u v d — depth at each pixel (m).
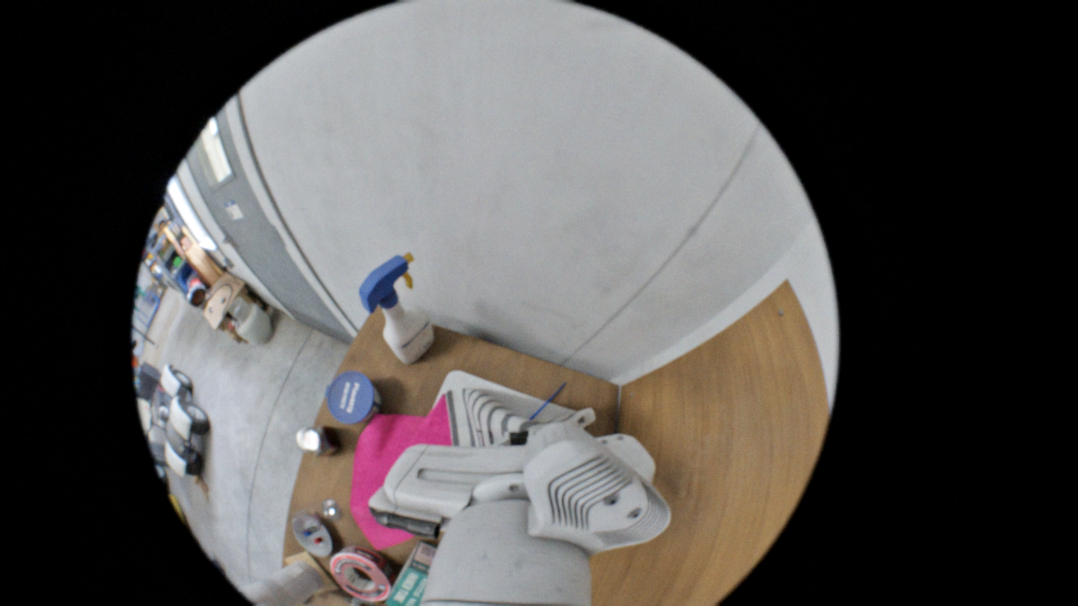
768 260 0.107
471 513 0.078
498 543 0.056
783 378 0.078
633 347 0.434
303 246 0.465
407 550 0.289
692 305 0.266
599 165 0.168
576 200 0.221
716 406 0.195
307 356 1.268
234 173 0.183
